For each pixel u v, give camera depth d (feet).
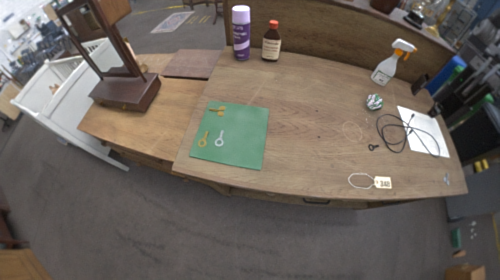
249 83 1.827
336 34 1.802
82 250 2.516
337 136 1.417
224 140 1.424
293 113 1.580
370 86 1.803
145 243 2.945
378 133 1.407
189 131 1.498
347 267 2.465
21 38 12.895
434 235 2.248
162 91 2.478
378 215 3.053
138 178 3.901
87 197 3.441
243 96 1.719
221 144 1.395
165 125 2.107
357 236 2.860
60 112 1.935
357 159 1.272
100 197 3.495
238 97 1.713
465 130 2.412
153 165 3.131
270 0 1.654
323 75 1.901
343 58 2.079
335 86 1.791
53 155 4.160
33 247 2.025
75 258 2.320
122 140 1.983
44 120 1.600
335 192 1.132
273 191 1.180
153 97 2.414
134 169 4.045
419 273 1.788
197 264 2.758
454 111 1.743
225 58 2.117
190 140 1.445
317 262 2.662
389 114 1.521
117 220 3.192
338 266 2.523
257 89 1.771
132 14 12.598
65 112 2.045
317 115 1.559
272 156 1.341
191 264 2.750
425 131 1.365
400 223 2.783
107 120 2.193
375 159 1.253
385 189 1.081
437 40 1.220
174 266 2.692
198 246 3.004
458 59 2.777
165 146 1.931
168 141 1.970
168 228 3.211
